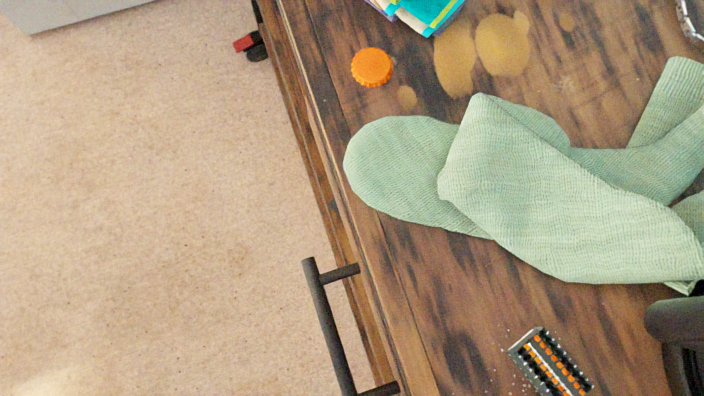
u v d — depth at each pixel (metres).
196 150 1.356
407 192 0.455
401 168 0.459
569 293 0.451
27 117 1.364
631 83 0.484
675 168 0.443
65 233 1.316
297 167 1.353
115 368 1.264
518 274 0.453
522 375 0.439
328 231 1.185
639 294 0.452
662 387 0.439
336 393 1.261
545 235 0.438
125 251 1.311
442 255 0.455
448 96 0.479
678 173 0.442
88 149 1.353
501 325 0.446
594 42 0.490
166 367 1.266
